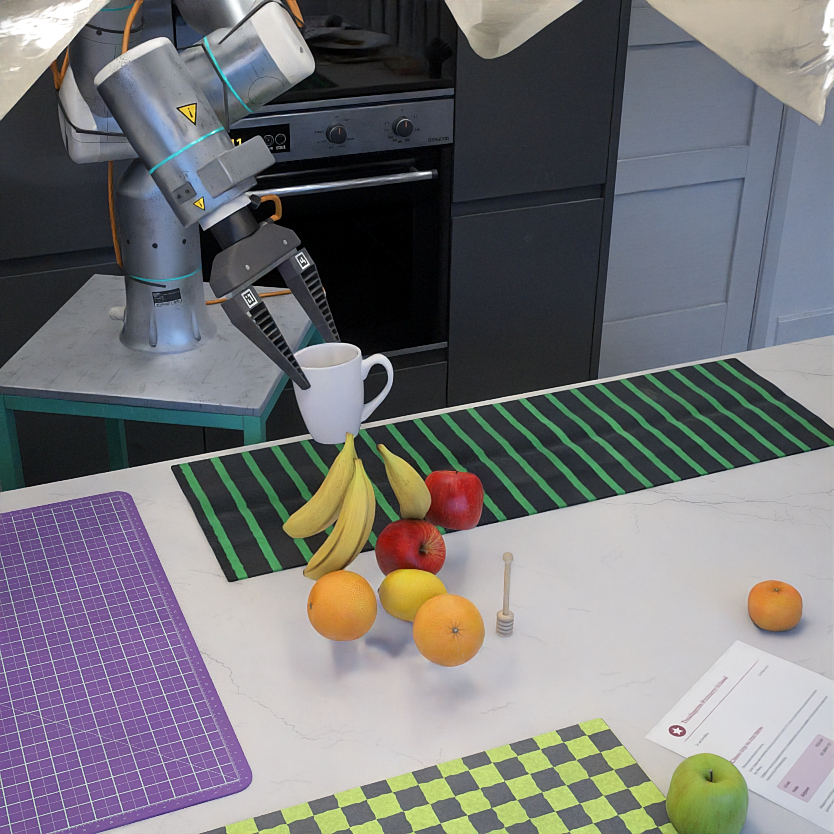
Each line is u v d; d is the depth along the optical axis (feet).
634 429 6.309
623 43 9.498
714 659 4.788
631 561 5.339
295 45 4.828
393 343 9.875
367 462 5.977
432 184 9.400
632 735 4.423
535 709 4.532
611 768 4.267
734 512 5.681
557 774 4.239
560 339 10.491
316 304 5.025
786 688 4.637
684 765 3.984
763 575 5.264
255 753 4.320
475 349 10.202
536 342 10.409
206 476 5.863
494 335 10.215
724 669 4.735
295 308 7.366
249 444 6.413
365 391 9.969
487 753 4.321
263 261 4.811
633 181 12.549
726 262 13.522
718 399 6.580
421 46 8.892
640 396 6.619
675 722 4.481
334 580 4.512
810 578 5.251
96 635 4.845
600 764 4.283
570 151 9.738
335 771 4.251
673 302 13.480
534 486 5.823
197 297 6.850
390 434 6.231
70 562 5.259
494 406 6.498
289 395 9.716
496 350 10.287
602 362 13.403
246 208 4.808
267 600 5.068
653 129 12.428
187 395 6.407
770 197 13.309
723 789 3.891
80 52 5.978
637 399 6.589
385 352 9.881
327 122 8.868
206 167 4.591
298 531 4.881
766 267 13.651
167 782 4.184
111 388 6.461
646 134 12.421
